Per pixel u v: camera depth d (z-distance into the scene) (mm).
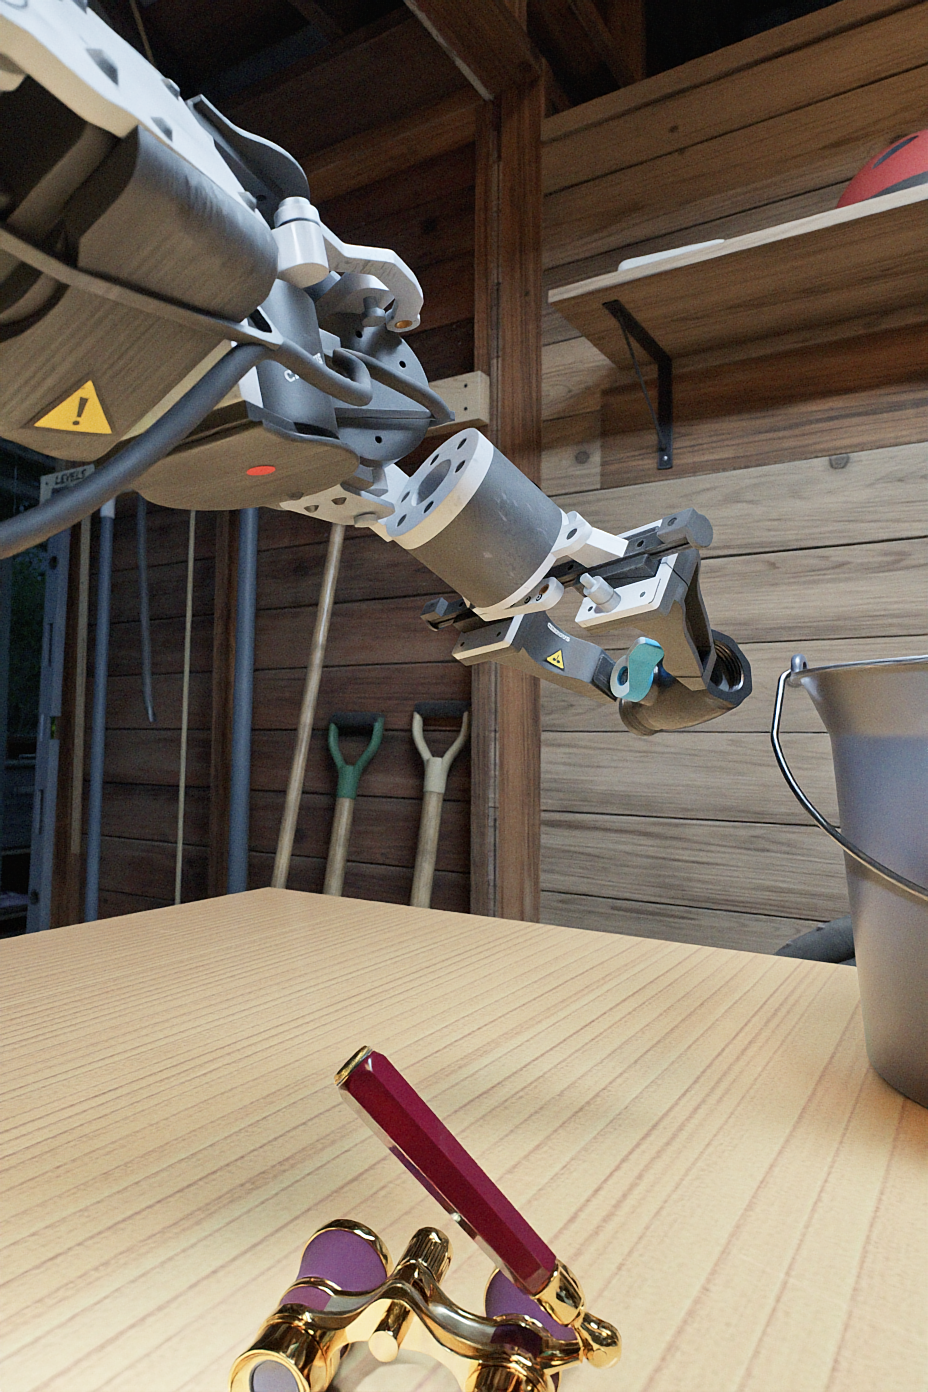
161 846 2198
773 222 1400
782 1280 308
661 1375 262
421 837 1693
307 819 1957
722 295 1257
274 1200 359
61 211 170
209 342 208
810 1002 631
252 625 1857
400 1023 579
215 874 1972
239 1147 404
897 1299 299
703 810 1410
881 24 1330
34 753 4975
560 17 1781
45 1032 557
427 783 1714
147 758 2242
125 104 160
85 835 2358
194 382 225
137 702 2273
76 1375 261
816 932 1029
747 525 1397
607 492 1525
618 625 358
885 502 1294
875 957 483
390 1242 330
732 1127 429
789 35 1390
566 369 1578
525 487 359
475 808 1629
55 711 2191
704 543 324
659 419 1477
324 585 1666
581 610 371
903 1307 294
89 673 2383
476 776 1632
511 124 1663
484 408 1639
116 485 181
